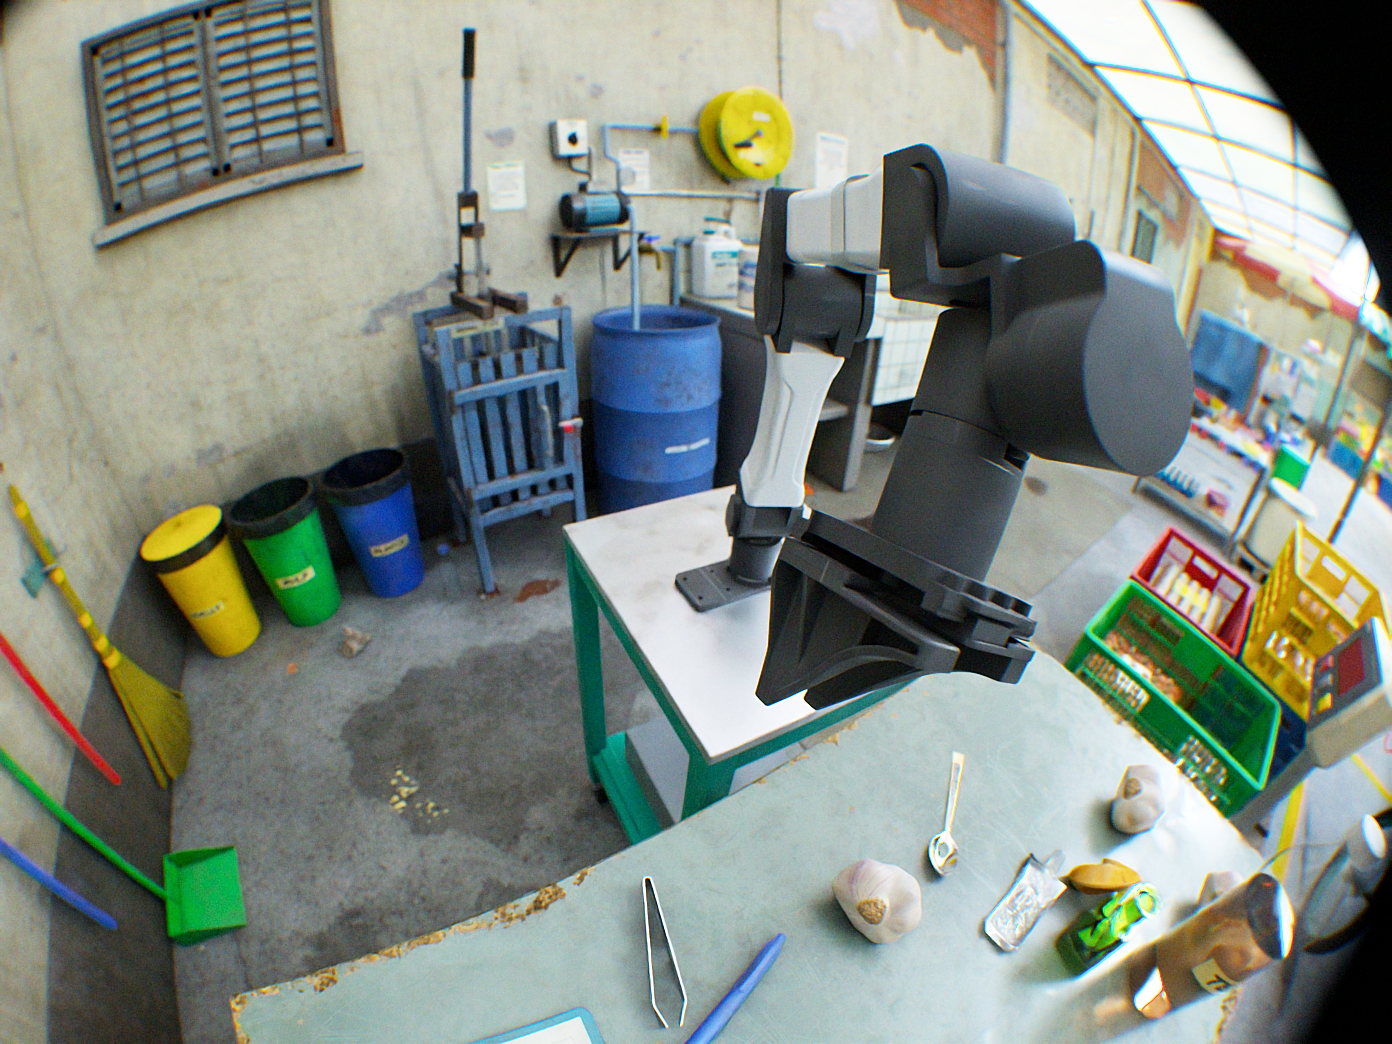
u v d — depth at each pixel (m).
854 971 0.322
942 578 0.178
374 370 1.722
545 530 2.201
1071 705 0.477
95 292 1.102
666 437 1.827
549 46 1.281
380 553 1.780
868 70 1.686
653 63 1.433
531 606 1.852
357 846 1.195
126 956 0.750
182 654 1.688
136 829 1.017
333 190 1.315
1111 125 2.436
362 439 1.840
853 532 0.217
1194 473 2.691
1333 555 0.740
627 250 1.862
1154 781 0.337
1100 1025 0.235
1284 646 0.726
